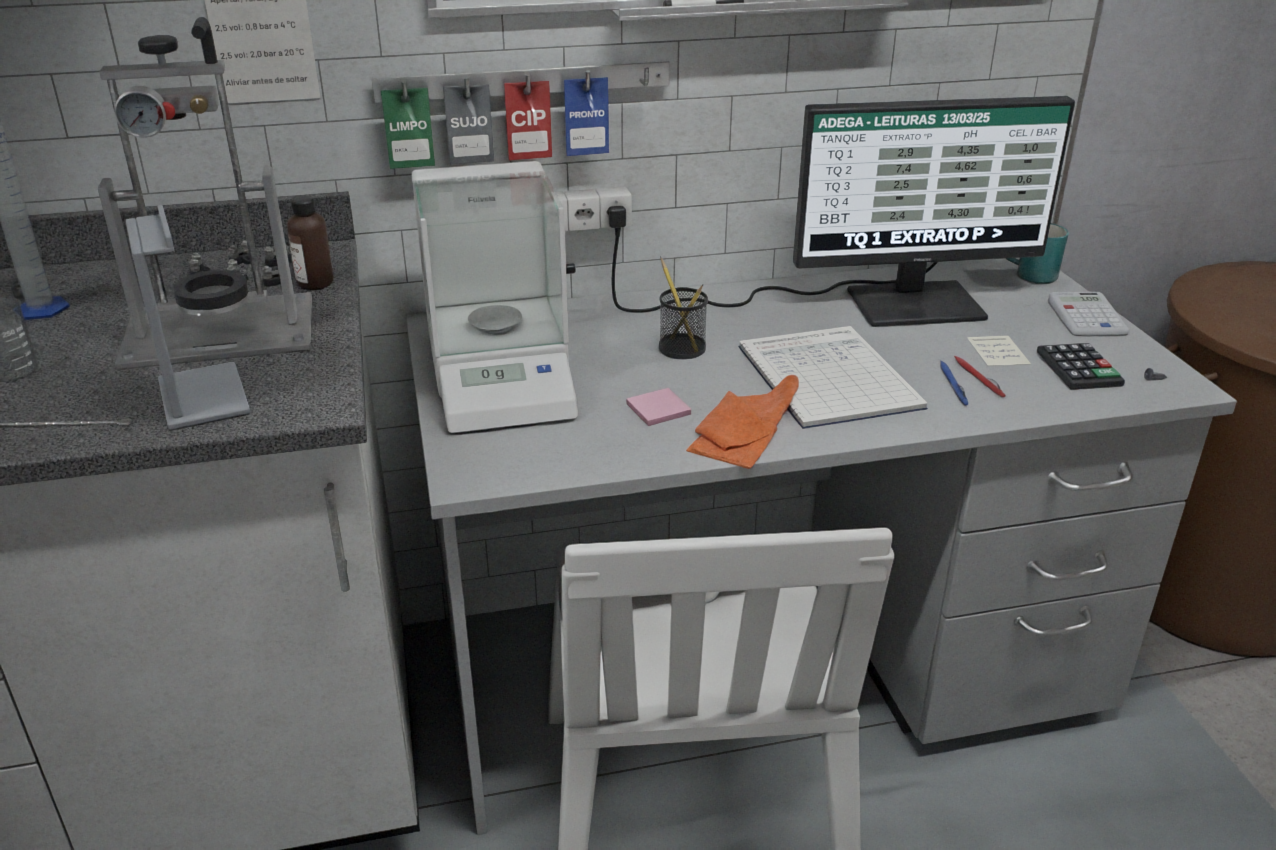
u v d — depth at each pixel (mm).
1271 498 2154
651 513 2445
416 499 2289
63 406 1472
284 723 1700
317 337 1641
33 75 1734
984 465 1783
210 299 1579
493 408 1716
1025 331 2016
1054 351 1913
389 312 2067
